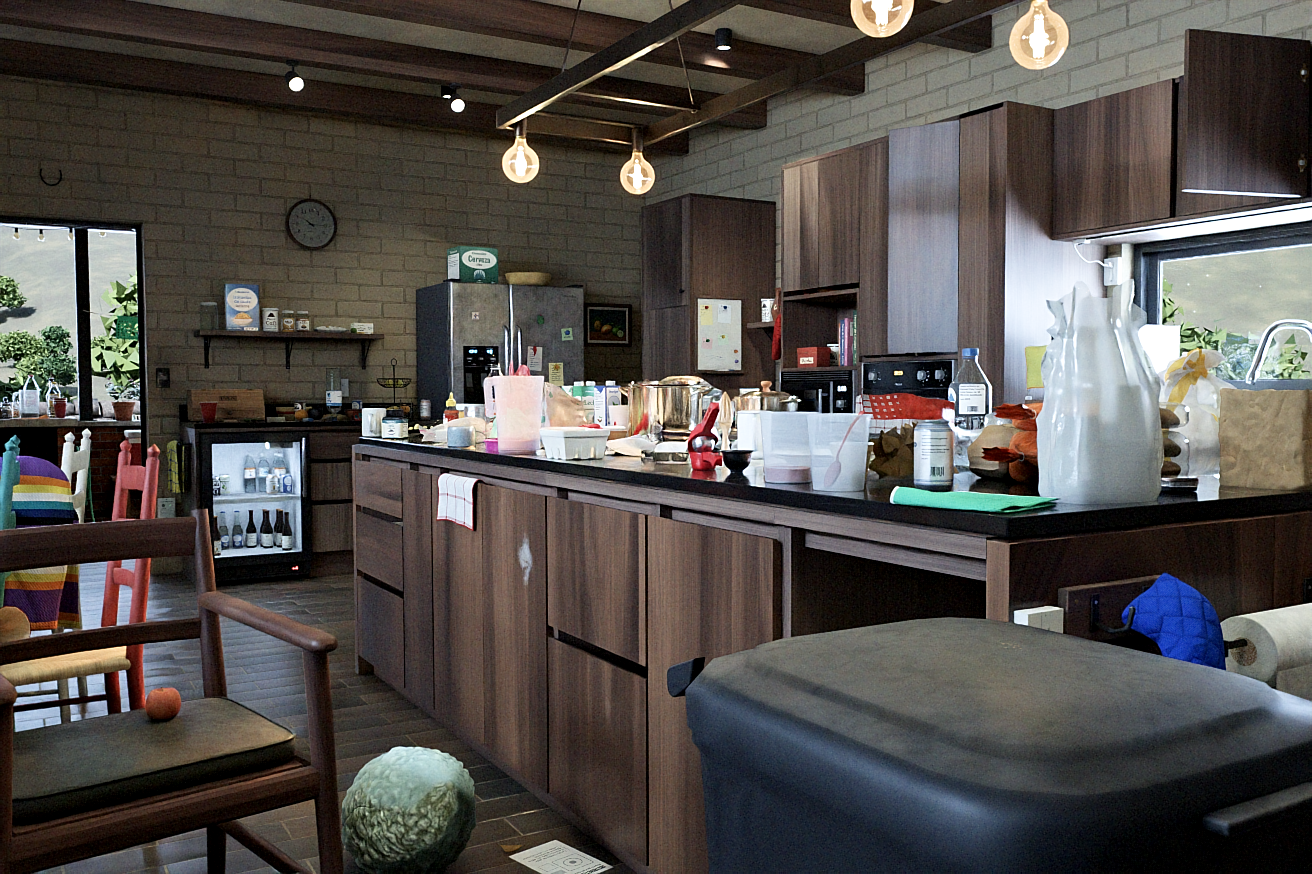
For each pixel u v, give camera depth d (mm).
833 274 5478
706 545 2135
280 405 7004
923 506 1647
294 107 6466
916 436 1909
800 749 1031
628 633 2414
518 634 2937
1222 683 1068
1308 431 1904
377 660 4073
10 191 6246
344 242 7188
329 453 6577
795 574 1949
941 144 4783
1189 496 1806
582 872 2535
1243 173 3679
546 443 2888
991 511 1567
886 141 5127
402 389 7420
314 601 5830
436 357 7076
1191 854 877
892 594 2065
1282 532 1810
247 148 6869
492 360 6973
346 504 6639
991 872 855
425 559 3574
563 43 5293
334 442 6589
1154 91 4238
